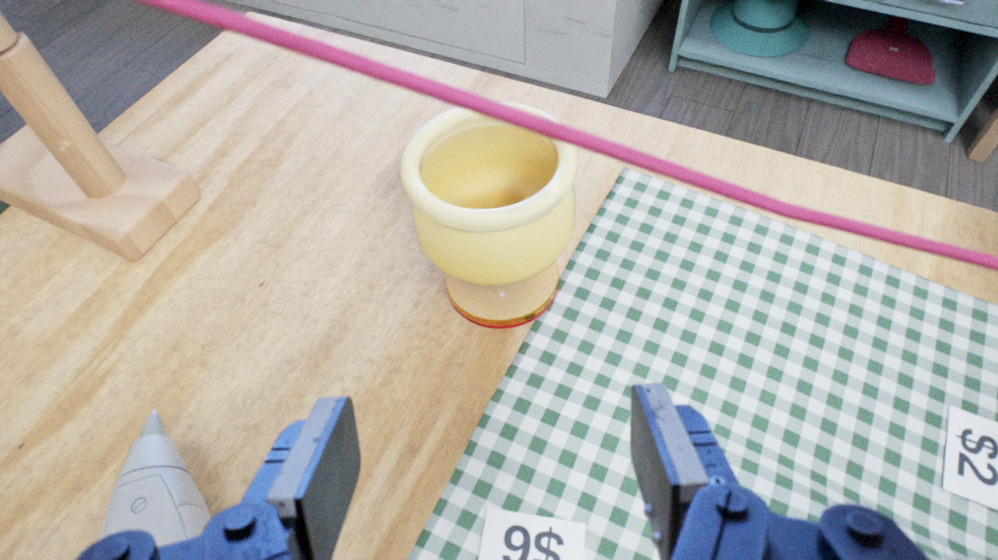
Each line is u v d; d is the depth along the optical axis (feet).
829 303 0.905
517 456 0.788
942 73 5.400
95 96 6.134
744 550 0.299
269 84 1.275
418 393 0.850
